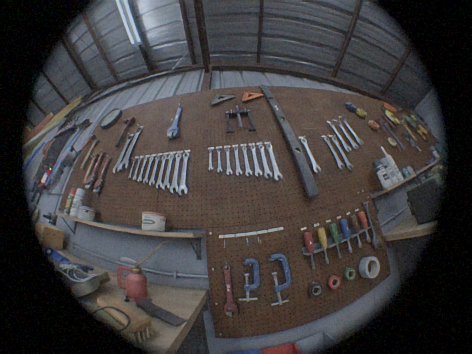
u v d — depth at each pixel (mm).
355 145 754
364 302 259
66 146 982
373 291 277
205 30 1295
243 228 547
